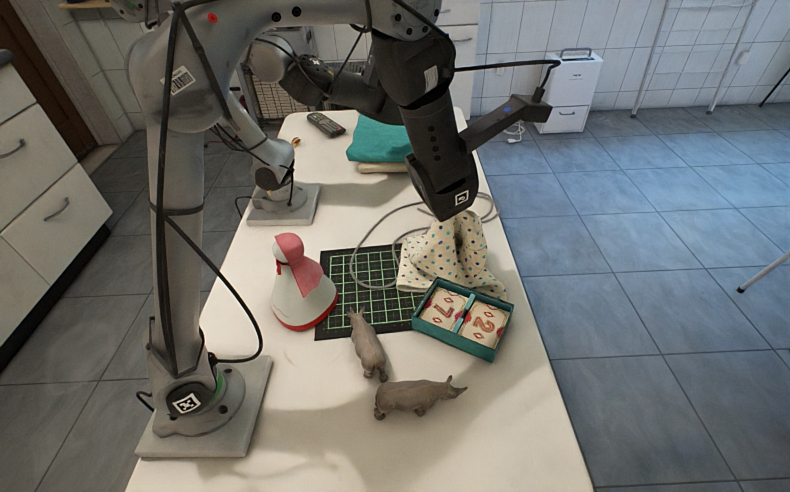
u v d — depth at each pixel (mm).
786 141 2528
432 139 481
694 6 2491
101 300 1701
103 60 2590
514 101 511
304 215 878
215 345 653
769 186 2172
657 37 2523
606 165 2381
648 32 2587
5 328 1411
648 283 1679
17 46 2221
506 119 501
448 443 527
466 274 736
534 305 1611
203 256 366
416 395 525
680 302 1599
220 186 2337
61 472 1194
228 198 2243
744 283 1604
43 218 1581
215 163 2539
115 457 1222
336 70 734
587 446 1204
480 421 548
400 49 399
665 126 2730
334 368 615
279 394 586
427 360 620
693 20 2546
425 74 420
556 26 2543
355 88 757
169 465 517
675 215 2010
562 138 2647
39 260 1555
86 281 1789
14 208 1464
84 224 1785
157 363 454
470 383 590
